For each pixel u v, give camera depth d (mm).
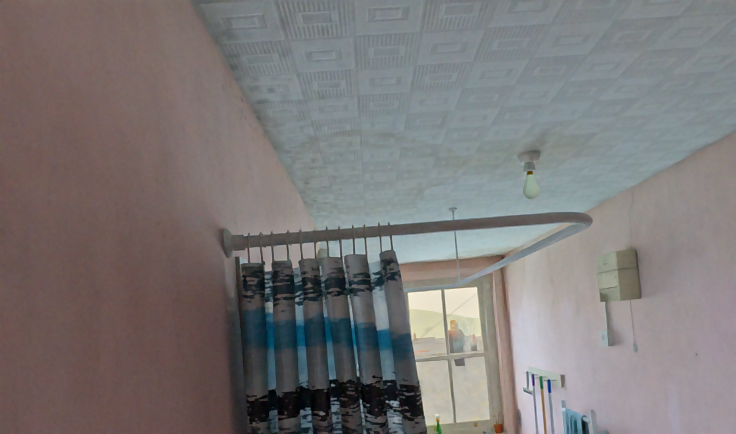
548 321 3928
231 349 948
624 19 1048
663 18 1057
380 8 942
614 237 2779
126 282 558
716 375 2040
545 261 3884
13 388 372
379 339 1044
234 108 1129
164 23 740
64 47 475
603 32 1091
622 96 1436
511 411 5063
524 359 4641
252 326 906
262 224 1334
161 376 629
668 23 1077
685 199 2143
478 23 1017
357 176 1981
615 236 2767
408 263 5047
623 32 1098
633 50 1180
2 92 386
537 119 1553
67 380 437
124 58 599
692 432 2228
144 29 665
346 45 1055
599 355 3086
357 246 3704
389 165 1878
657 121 1660
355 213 2623
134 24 635
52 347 420
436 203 2556
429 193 2343
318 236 973
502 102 1407
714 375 2052
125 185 575
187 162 790
